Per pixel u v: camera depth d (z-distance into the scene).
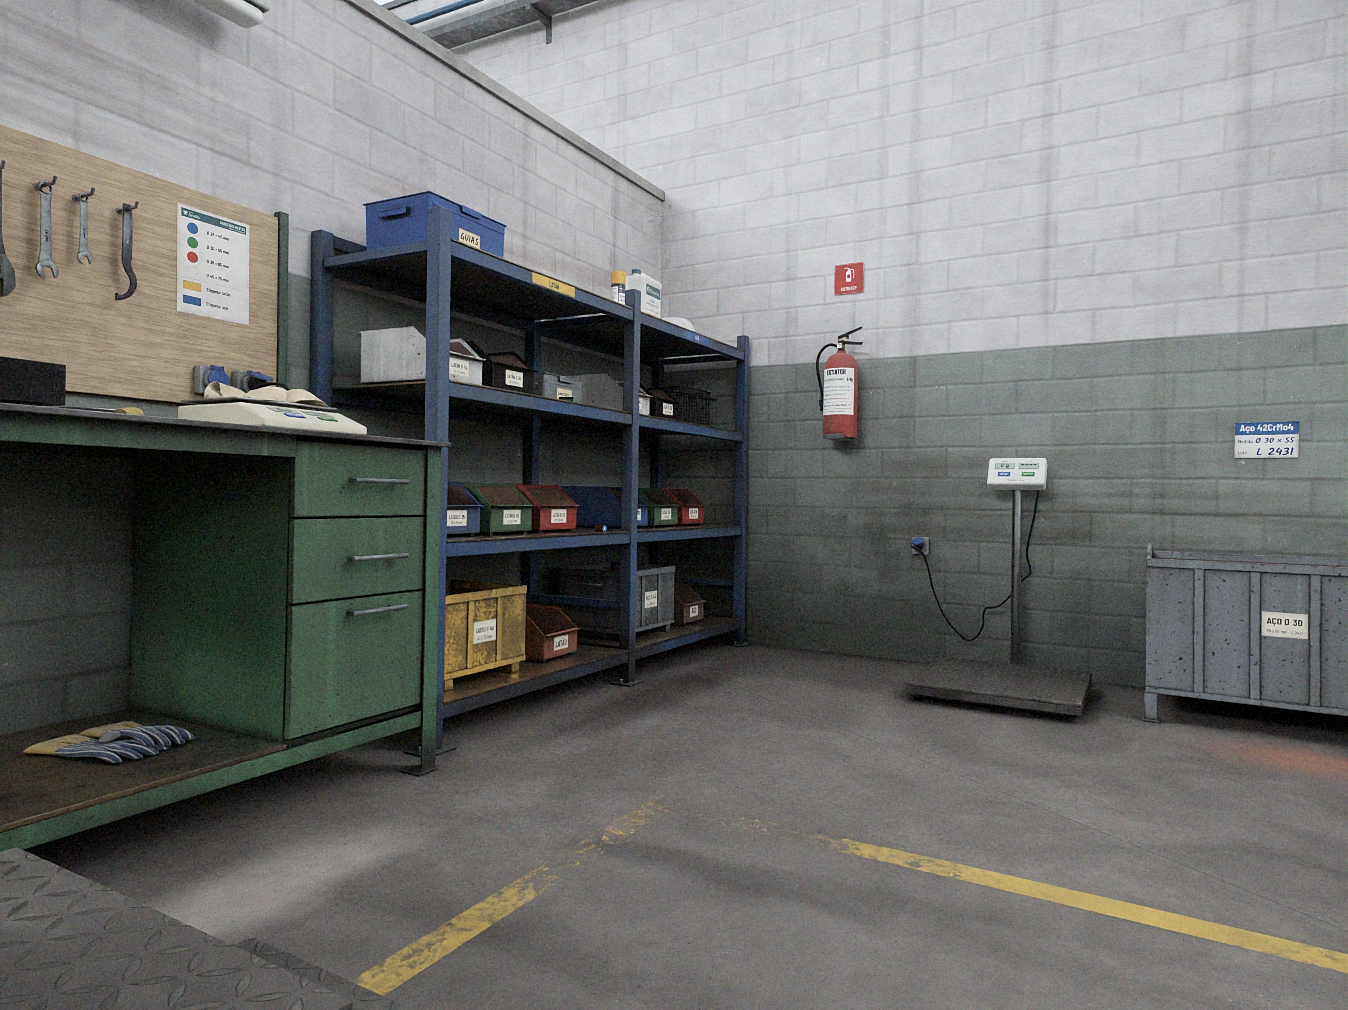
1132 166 3.604
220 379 2.410
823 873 1.733
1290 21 3.358
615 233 4.315
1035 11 3.798
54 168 2.110
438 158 3.246
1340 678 2.753
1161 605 2.995
